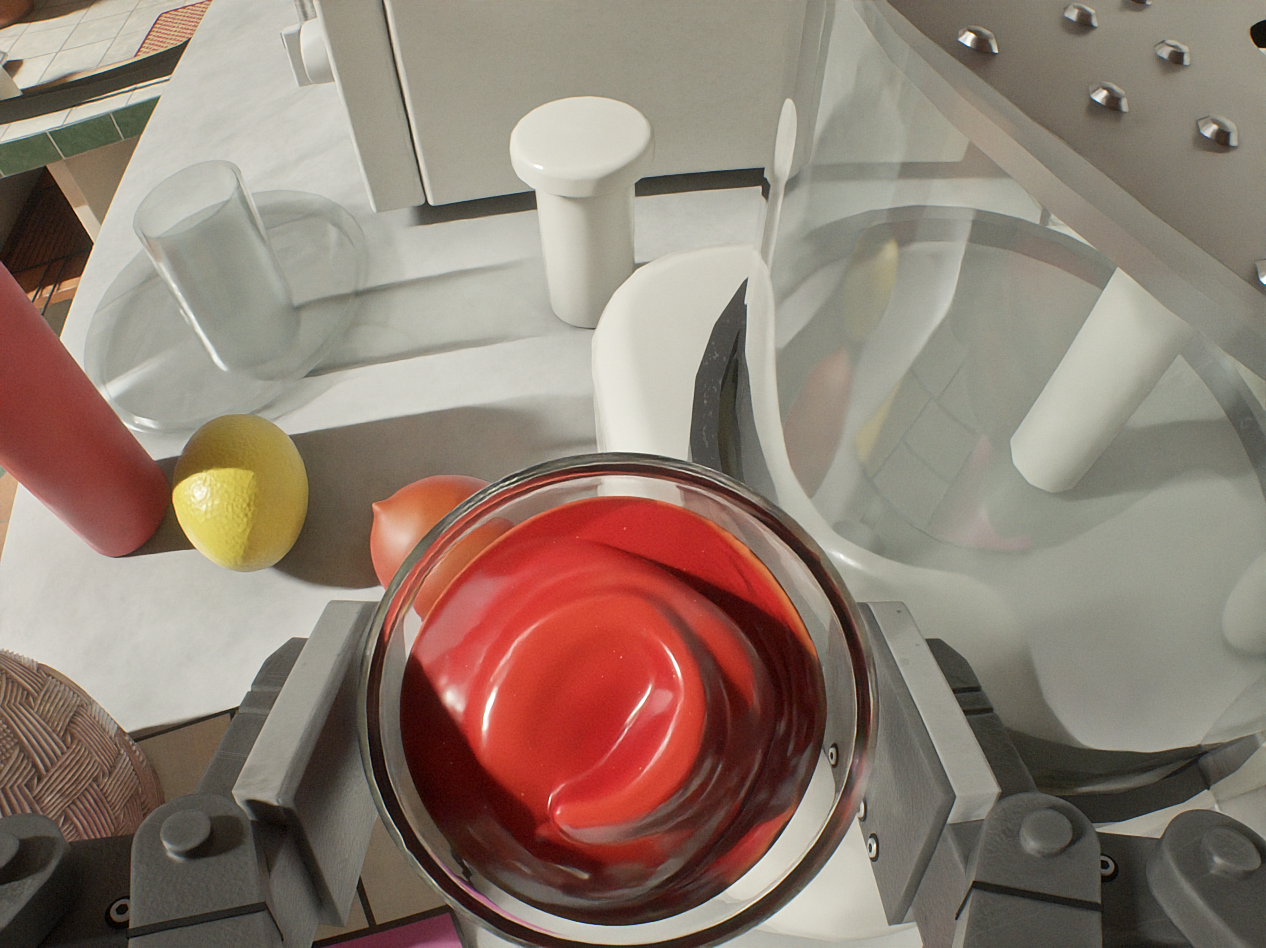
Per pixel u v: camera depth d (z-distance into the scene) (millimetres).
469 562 96
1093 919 50
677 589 89
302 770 69
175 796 260
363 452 343
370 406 356
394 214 426
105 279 412
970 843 65
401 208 405
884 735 84
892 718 81
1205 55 84
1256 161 71
